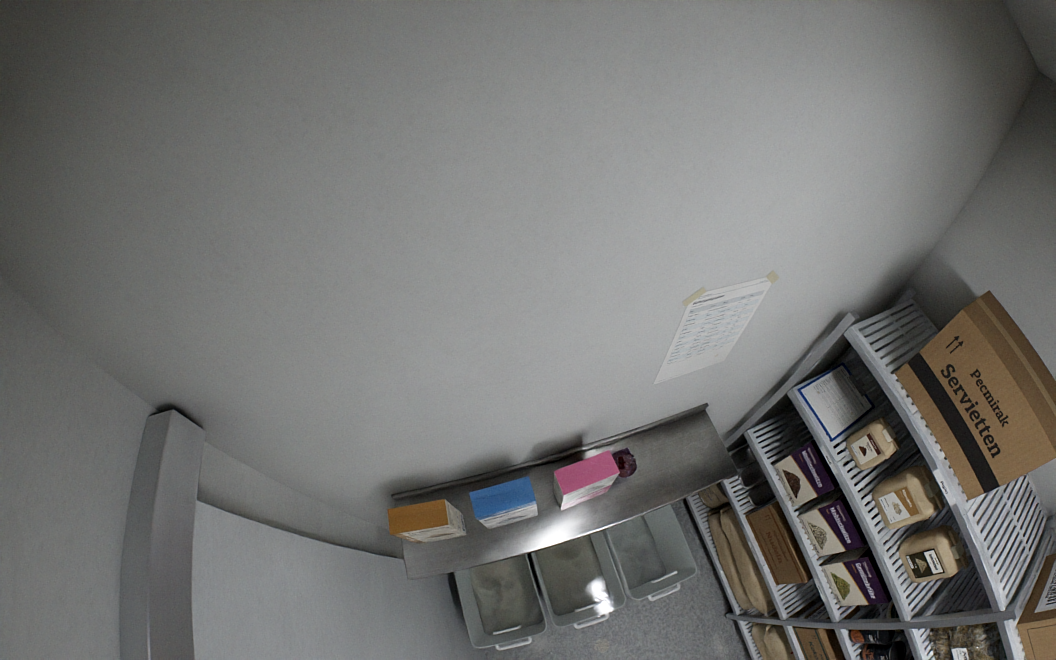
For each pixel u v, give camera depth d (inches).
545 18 8.24
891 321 32.75
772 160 14.70
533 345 21.32
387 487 33.62
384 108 9.13
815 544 42.15
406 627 36.67
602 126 11.73
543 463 38.83
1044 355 17.02
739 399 46.49
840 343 45.11
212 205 8.99
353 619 26.49
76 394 9.00
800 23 8.99
